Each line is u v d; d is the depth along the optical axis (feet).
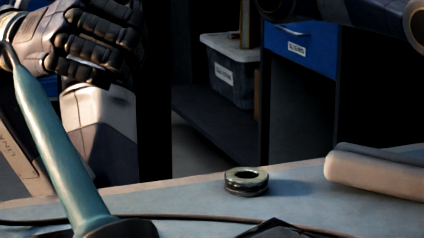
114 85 2.826
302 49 6.153
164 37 4.056
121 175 2.768
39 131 1.318
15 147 2.505
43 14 2.107
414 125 6.047
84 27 1.991
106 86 2.063
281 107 7.093
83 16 1.994
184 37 12.057
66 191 1.244
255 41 10.068
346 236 1.931
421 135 6.105
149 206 2.142
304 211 2.114
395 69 5.818
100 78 2.006
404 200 2.183
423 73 5.935
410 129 6.043
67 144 1.304
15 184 9.166
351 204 2.159
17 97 1.379
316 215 2.088
